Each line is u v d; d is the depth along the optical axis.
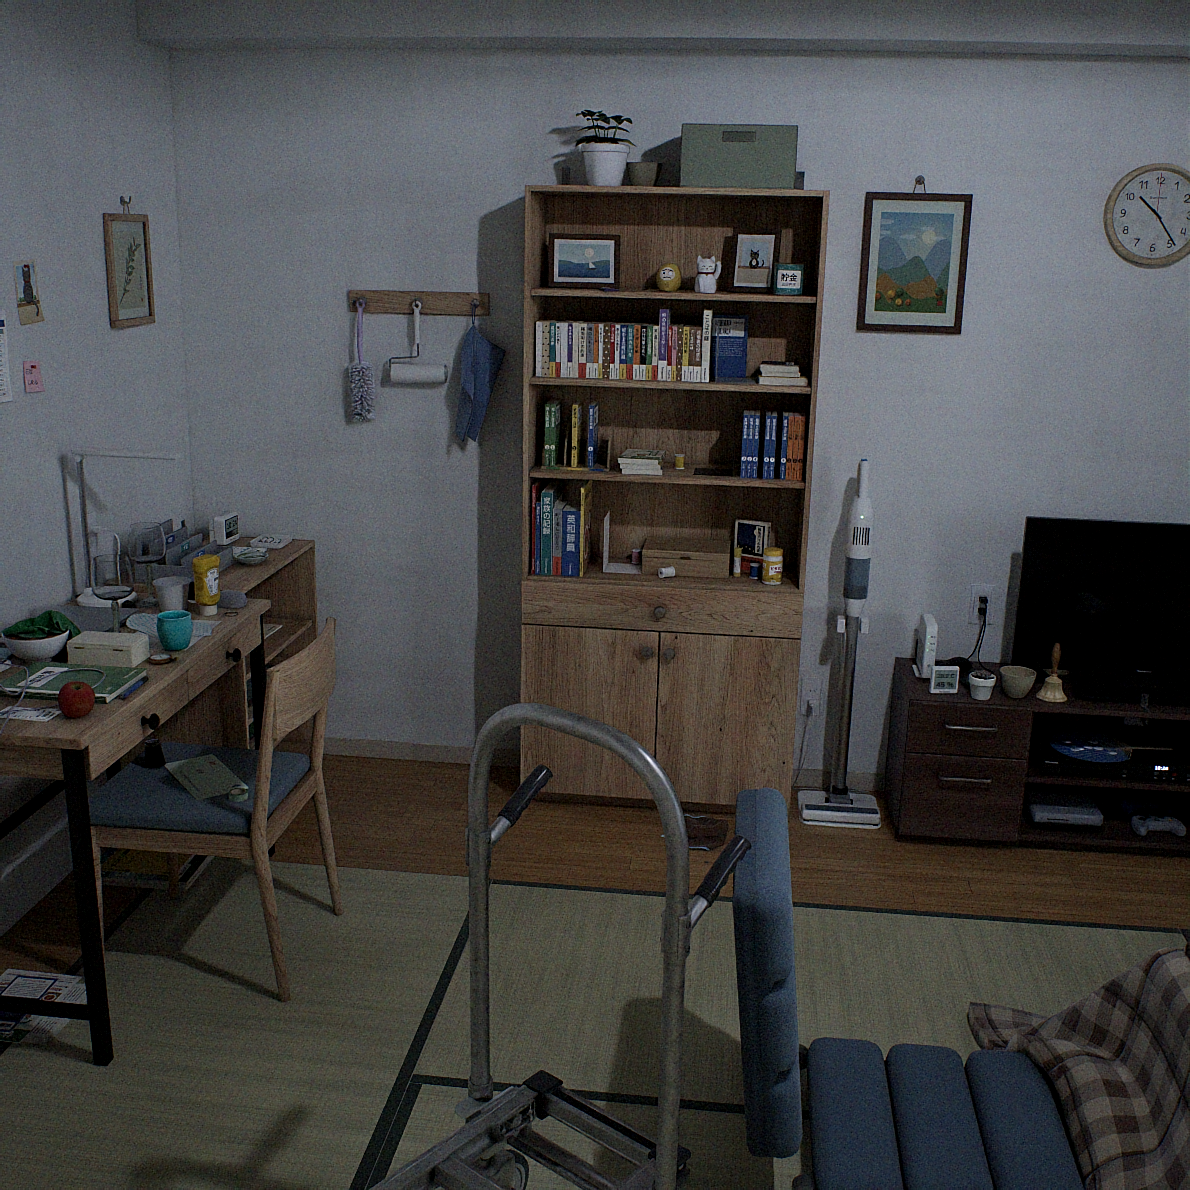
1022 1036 2.563
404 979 2.958
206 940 3.099
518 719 1.875
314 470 3.998
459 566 4.022
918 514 3.812
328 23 3.459
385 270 3.812
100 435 3.457
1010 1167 2.231
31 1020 2.726
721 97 3.578
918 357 3.696
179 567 3.487
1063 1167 2.228
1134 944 3.165
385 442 3.948
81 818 2.469
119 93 3.447
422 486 3.970
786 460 3.597
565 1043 2.734
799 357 3.726
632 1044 2.736
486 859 2.001
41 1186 2.273
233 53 3.702
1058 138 3.501
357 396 3.871
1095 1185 2.196
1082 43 3.255
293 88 3.708
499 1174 2.165
